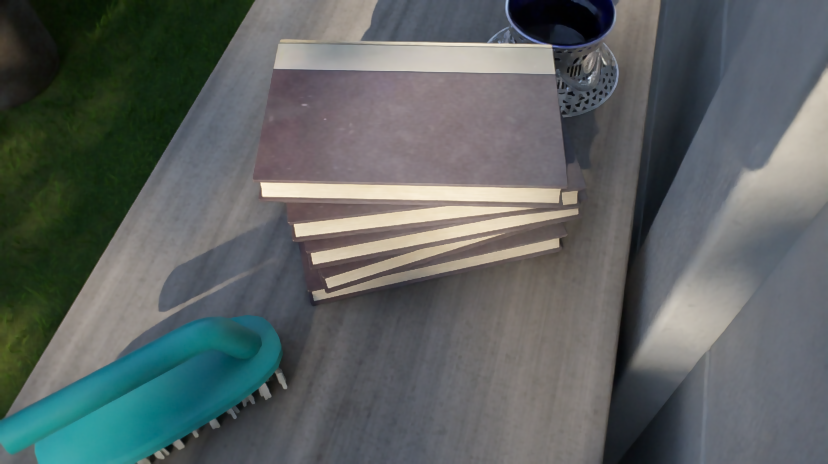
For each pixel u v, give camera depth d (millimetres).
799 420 358
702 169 487
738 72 448
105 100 1954
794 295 400
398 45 558
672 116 922
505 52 551
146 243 604
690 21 949
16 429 423
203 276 586
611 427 706
